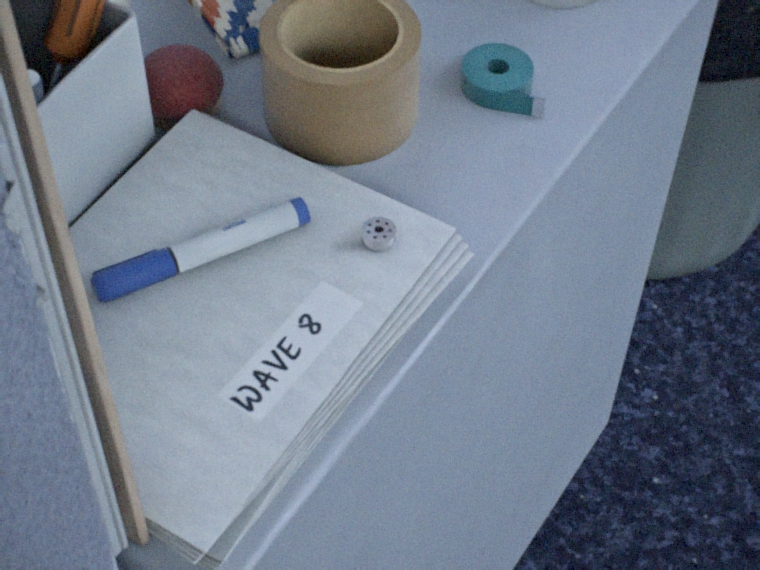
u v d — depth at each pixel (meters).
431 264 0.802
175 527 0.684
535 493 1.365
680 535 1.567
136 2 0.984
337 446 0.742
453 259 0.809
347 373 0.750
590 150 0.918
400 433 0.851
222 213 0.822
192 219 0.819
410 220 0.821
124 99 0.821
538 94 0.928
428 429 0.904
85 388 0.552
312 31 0.900
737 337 1.755
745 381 1.710
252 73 0.937
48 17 0.842
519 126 0.907
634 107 1.007
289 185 0.838
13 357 0.487
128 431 0.720
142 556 0.698
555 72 0.942
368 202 0.830
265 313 0.773
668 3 0.993
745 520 1.581
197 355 0.753
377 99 0.842
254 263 0.797
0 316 0.469
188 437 0.718
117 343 0.758
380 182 0.872
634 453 1.638
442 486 1.009
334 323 0.768
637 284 1.344
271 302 0.778
